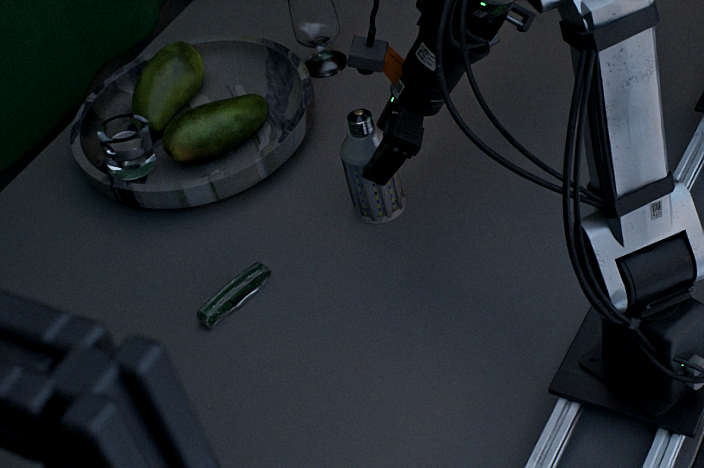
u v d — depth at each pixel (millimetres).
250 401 1117
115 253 1312
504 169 1283
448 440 1039
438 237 1227
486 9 1008
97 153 1418
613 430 1013
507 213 1232
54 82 1490
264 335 1175
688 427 970
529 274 1163
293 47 1540
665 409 982
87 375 276
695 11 1419
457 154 1317
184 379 1154
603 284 914
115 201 1380
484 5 999
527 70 1403
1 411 281
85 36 1551
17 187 1437
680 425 973
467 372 1089
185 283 1253
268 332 1177
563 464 998
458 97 1392
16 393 276
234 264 1260
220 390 1134
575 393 1016
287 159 1372
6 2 1396
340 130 1392
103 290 1272
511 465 1007
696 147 1223
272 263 1249
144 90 1427
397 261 1213
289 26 1579
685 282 940
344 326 1162
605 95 828
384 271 1206
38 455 290
